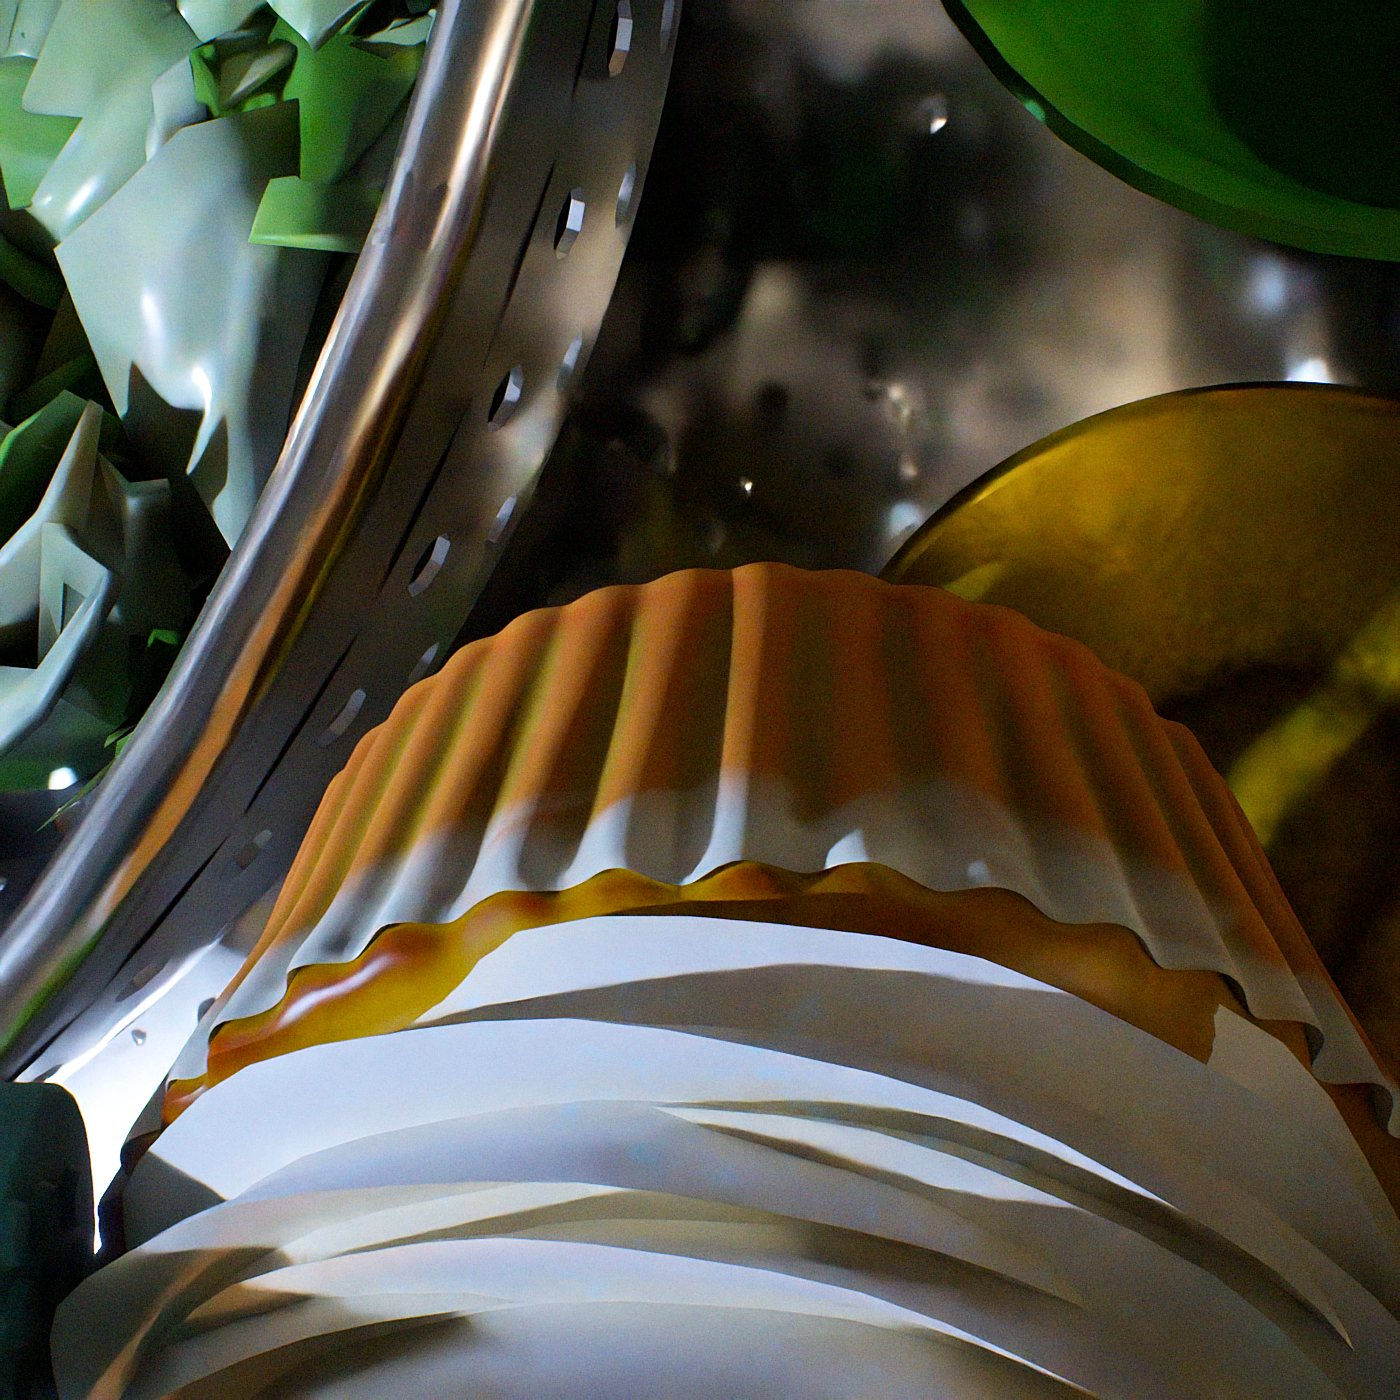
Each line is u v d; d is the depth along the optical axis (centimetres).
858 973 8.5
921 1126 8.4
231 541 18.3
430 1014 9.1
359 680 15.3
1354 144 19.4
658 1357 8.2
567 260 15.1
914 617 10.8
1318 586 16.0
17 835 26.0
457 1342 8.5
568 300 15.5
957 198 23.1
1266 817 16.0
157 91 18.7
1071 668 11.0
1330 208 16.3
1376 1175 9.7
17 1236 9.7
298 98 18.7
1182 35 19.9
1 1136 10.0
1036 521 17.0
